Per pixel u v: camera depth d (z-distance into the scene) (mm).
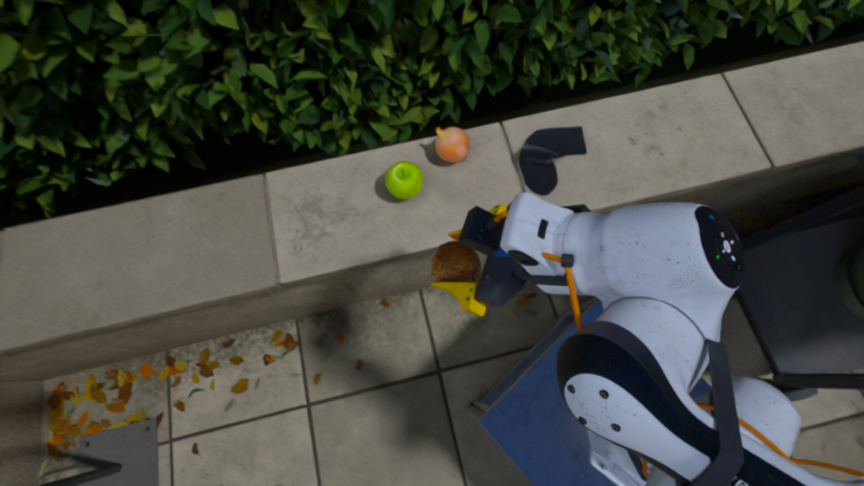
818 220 1023
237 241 923
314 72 959
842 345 1262
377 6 866
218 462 1283
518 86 1484
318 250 916
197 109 936
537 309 1419
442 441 1297
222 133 1236
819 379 1121
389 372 1360
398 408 1328
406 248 916
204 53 1046
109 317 874
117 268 906
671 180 961
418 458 1283
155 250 918
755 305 1300
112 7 750
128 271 904
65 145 1045
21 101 855
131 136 1256
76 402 1333
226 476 1271
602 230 408
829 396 1332
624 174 967
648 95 1032
